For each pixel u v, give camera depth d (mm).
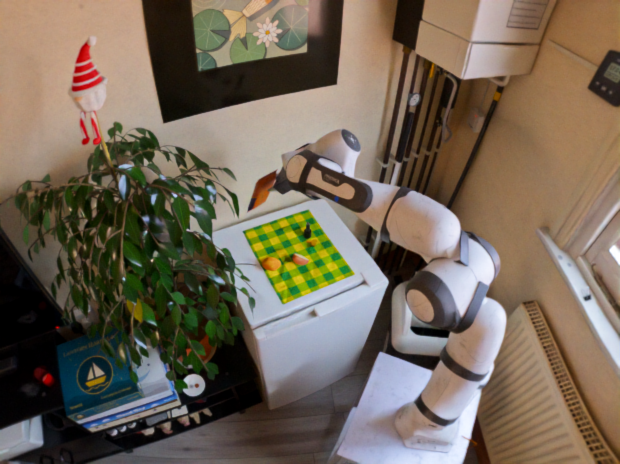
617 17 733
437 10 911
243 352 1448
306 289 1207
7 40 634
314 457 1546
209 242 879
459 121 1646
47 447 1093
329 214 1450
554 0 871
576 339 962
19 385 941
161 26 802
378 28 1099
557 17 900
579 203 929
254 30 930
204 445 1561
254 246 1327
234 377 1372
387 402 1092
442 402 715
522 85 1146
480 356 623
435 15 927
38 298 923
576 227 960
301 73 1103
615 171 790
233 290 1004
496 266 643
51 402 920
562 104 959
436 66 1331
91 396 1040
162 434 1484
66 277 1198
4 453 1006
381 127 1441
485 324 596
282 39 987
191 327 971
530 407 1049
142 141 887
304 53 1054
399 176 1644
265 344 1130
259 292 1195
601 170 826
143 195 737
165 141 1054
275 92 1112
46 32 665
